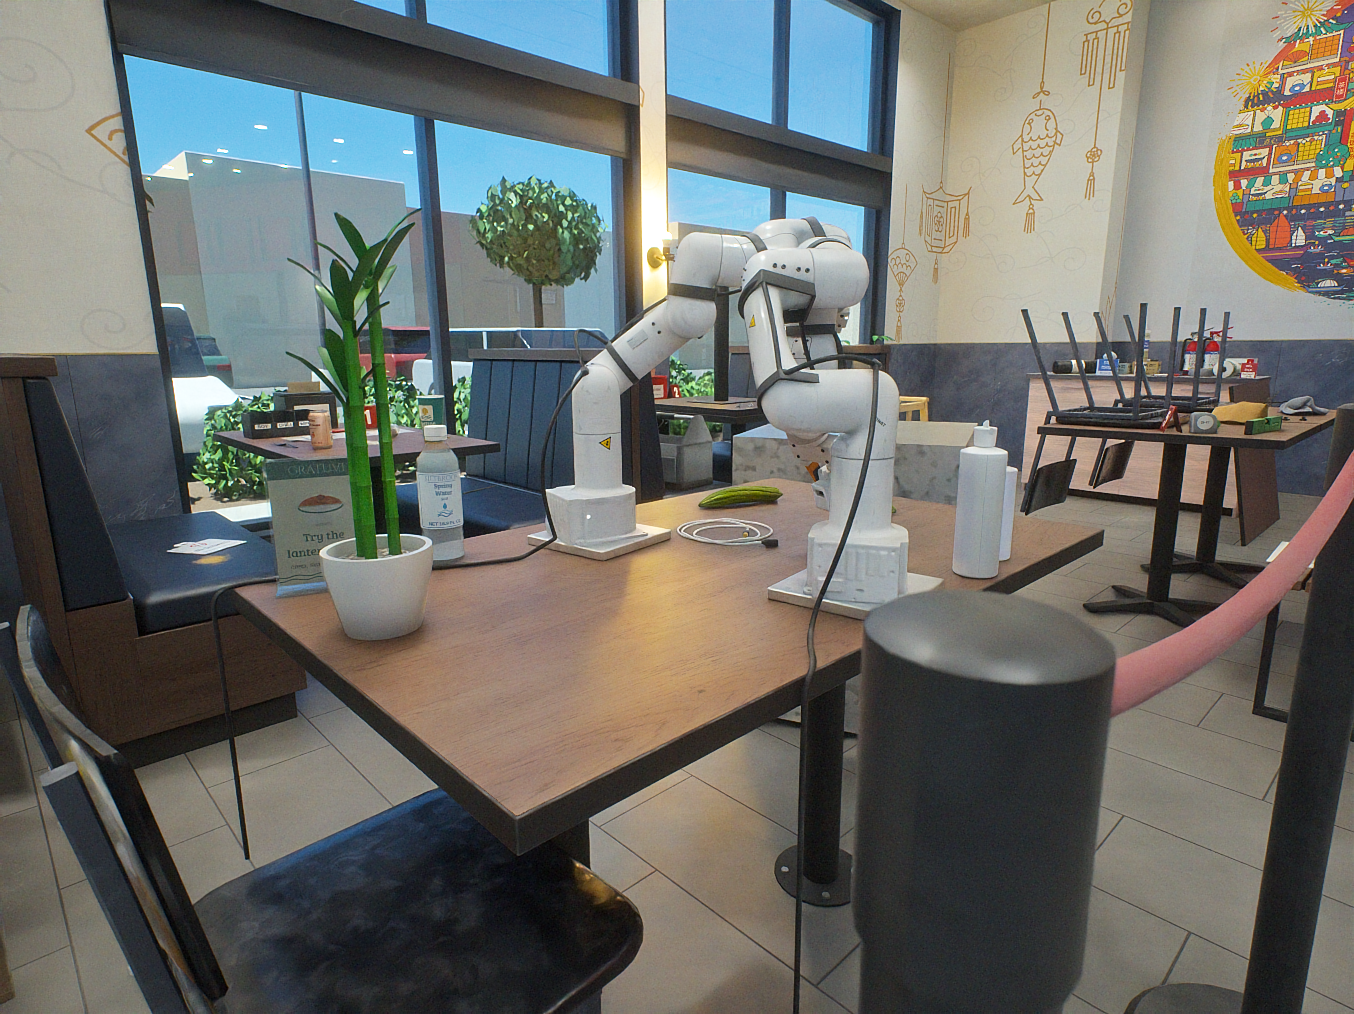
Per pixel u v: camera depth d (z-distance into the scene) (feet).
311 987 2.555
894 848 0.752
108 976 4.475
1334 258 16.721
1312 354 17.181
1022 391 20.729
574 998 2.543
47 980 4.457
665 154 14.382
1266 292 17.629
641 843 5.575
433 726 2.233
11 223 8.334
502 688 2.473
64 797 1.551
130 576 7.079
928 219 21.073
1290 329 17.420
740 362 16.021
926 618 0.776
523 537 4.392
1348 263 16.573
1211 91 17.833
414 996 2.513
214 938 2.773
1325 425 9.971
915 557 3.925
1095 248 18.988
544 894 2.964
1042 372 10.057
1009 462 21.268
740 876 5.225
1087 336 19.405
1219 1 17.508
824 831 5.038
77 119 8.582
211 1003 2.540
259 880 3.063
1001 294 20.794
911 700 0.711
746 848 5.511
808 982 4.367
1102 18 18.197
